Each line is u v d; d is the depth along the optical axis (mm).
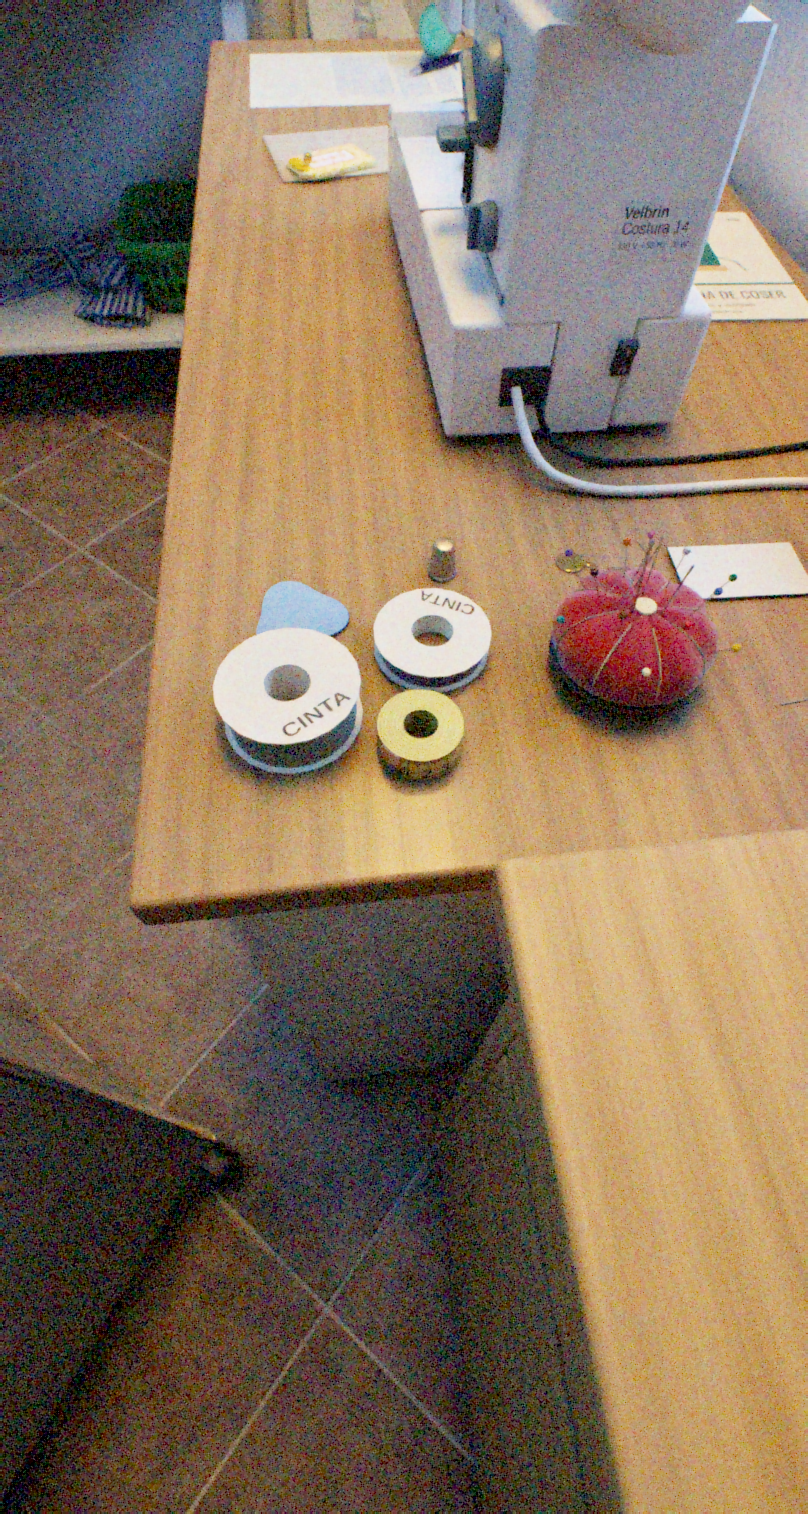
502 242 416
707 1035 189
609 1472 150
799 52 680
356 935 451
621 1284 160
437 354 499
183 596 424
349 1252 858
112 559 1494
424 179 549
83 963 1040
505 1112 346
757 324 604
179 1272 845
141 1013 1003
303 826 343
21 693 1303
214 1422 775
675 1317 157
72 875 1113
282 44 1001
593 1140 176
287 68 945
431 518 465
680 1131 177
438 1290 839
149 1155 667
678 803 353
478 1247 516
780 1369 153
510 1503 466
